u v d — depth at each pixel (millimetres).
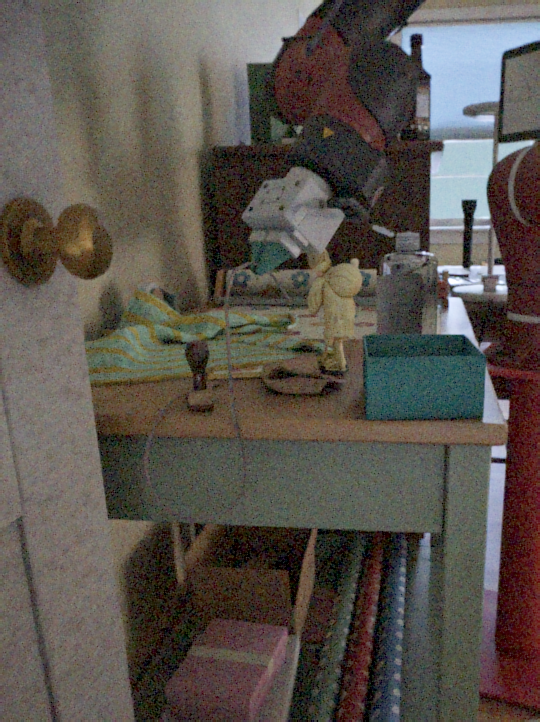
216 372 775
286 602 1090
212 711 907
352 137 667
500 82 1211
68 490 532
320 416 622
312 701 995
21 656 490
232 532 1567
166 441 658
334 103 671
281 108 772
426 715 1015
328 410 640
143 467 670
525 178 1030
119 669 627
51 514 510
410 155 1373
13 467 463
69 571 537
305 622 1209
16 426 465
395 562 1371
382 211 1413
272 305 1324
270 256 660
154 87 1196
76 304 535
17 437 466
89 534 566
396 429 603
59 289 511
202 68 1446
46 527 504
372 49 683
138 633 1176
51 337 503
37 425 489
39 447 492
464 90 4537
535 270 1165
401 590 1283
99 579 585
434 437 601
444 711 703
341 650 1110
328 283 742
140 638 1185
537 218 1051
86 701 570
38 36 476
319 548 1514
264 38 1980
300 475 652
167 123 1259
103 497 587
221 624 1047
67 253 441
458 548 644
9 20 445
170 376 761
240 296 1380
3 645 463
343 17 798
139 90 1134
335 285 734
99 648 589
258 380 754
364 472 643
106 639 601
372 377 596
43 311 492
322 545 1527
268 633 1024
